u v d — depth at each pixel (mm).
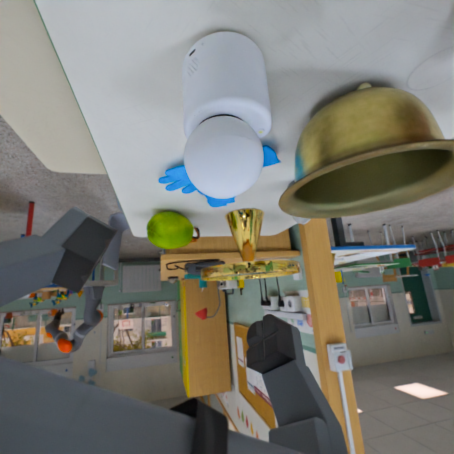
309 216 430
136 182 539
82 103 315
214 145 207
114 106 324
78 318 5033
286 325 102
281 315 1466
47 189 1990
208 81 223
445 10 238
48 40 500
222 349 2558
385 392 4686
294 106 348
